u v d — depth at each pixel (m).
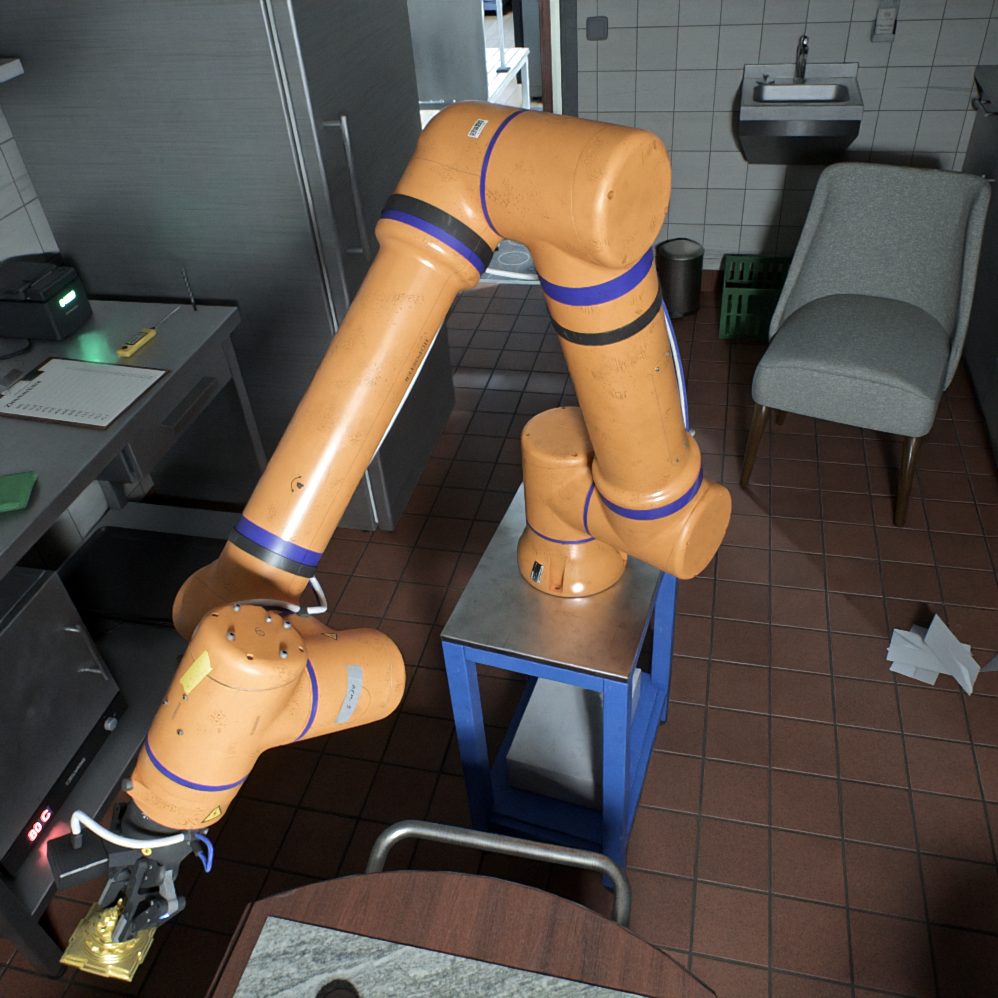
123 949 0.878
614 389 1.069
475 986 0.990
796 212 3.583
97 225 2.251
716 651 2.313
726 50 3.273
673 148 3.535
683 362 3.434
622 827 1.666
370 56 2.208
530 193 0.875
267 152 2.019
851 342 2.492
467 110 0.937
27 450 1.720
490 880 1.087
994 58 3.098
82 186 2.188
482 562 1.619
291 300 2.259
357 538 2.763
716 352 3.474
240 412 2.278
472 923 1.048
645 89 3.421
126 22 1.905
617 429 1.133
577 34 3.354
